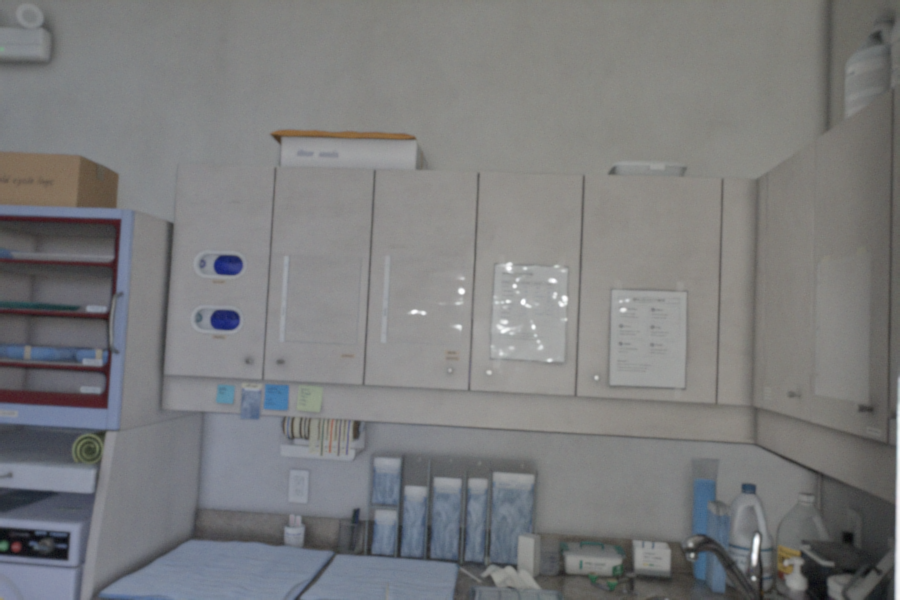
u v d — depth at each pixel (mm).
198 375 2160
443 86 2487
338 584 1971
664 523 2338
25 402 1975
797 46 2386
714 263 2042
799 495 2158
